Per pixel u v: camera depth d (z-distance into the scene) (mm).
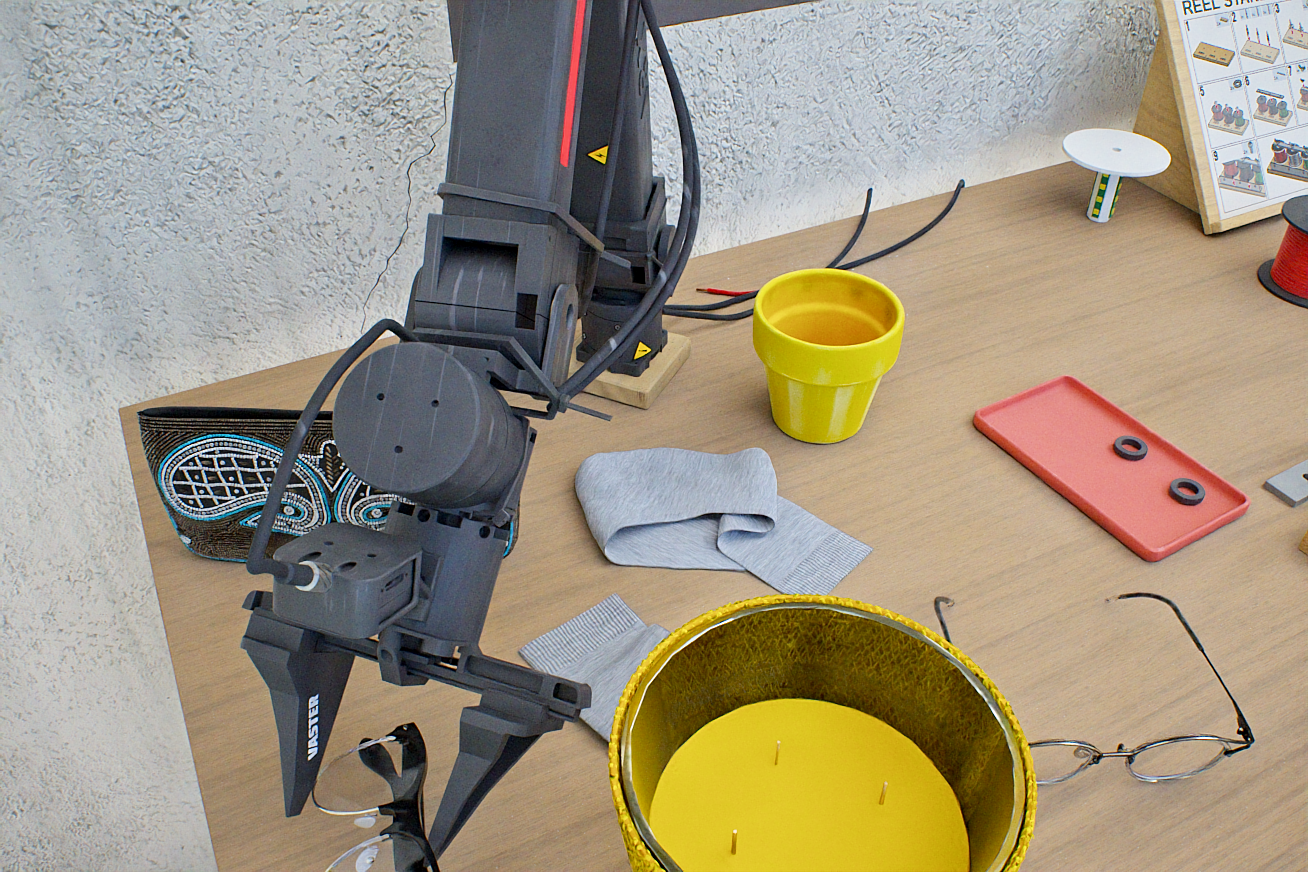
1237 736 599
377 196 860
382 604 433
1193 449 791
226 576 690
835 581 686
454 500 476
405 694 621
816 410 764
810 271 794
